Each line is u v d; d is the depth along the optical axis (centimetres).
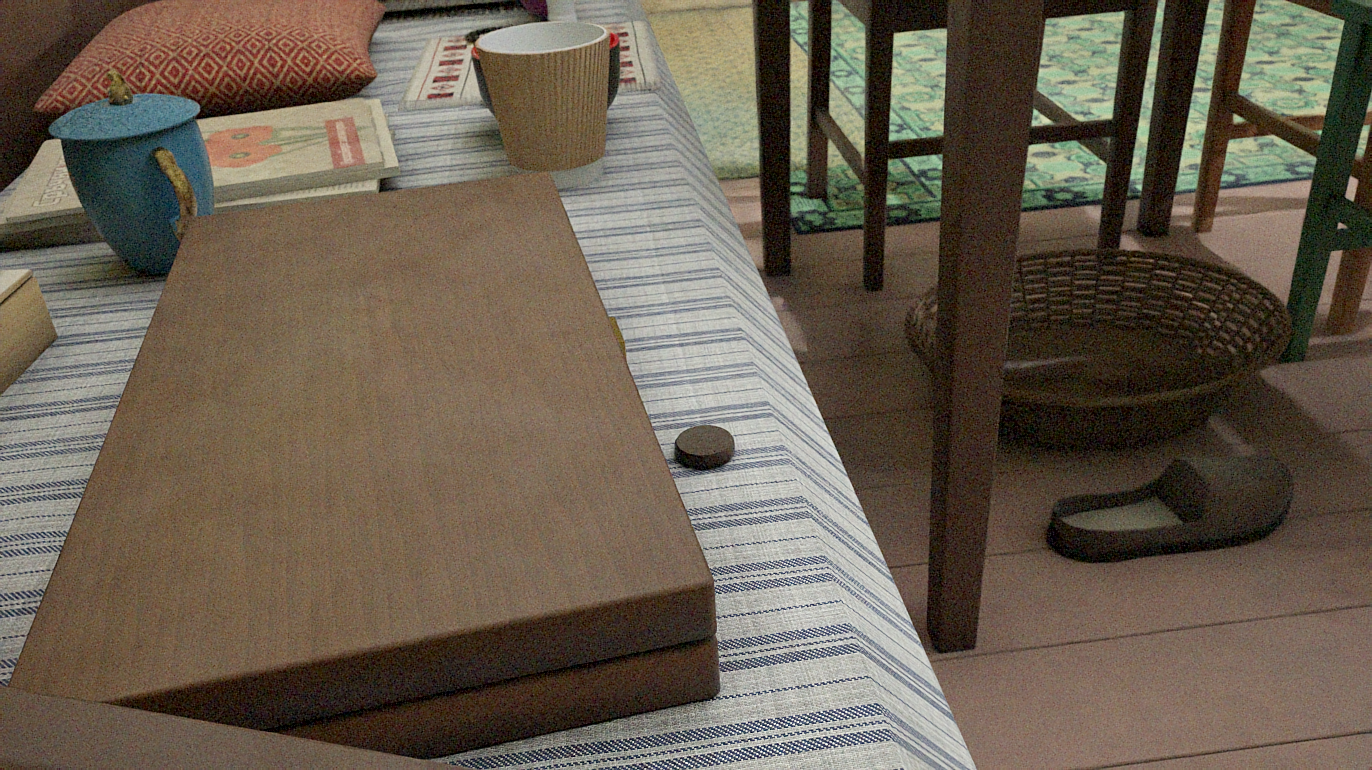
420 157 102.1
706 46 311.3
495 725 41.8
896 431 142.8
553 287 63.2
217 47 112.6
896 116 250.0
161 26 115.5
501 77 88.1
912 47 299.0
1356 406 141.5
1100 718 101.1
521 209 73.8
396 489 47.1
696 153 107.3
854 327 167.3
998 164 85.3
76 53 131.6
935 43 301.1
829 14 191.9
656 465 47.5
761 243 195.9
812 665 44.8
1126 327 160.6
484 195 76.5
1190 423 136.6
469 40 136.3
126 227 78.2
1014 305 170.3
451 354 57.1
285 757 28.1
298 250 70.0
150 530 45.7
